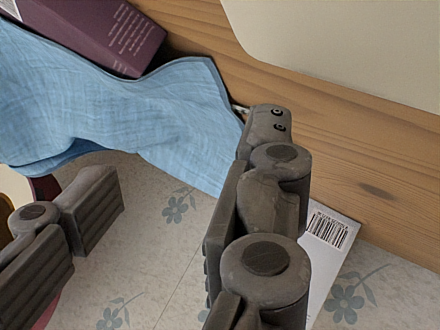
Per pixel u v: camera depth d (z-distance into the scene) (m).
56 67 0.343
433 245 0.311
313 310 0.355
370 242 0.426
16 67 0.339
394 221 0.307
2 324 0.100
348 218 0.372
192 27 0.189
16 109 0.359
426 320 0.403
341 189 0.303
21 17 0.222
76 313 0.576
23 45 0.326
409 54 0.084
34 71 0.346
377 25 0.082
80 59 0.231
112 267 0.583
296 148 0.096
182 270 0.535
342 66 0.101
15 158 0.385
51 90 0.358
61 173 0.708
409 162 0.199
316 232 0.372
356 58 0.095
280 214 0.082
